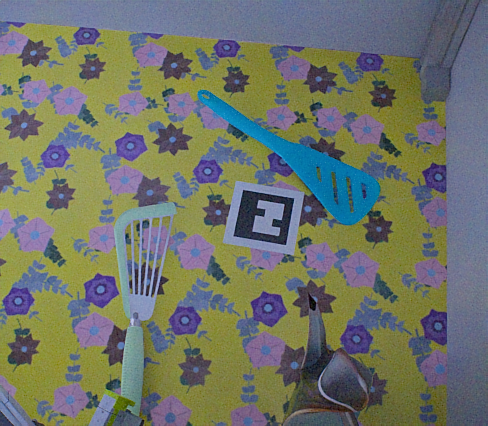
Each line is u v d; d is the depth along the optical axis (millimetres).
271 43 1139
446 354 929
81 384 916
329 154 1056
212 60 1128
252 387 913
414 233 1002
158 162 1051
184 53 1134
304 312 955
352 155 1055
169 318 952
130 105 1093
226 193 1029
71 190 1033
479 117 892
